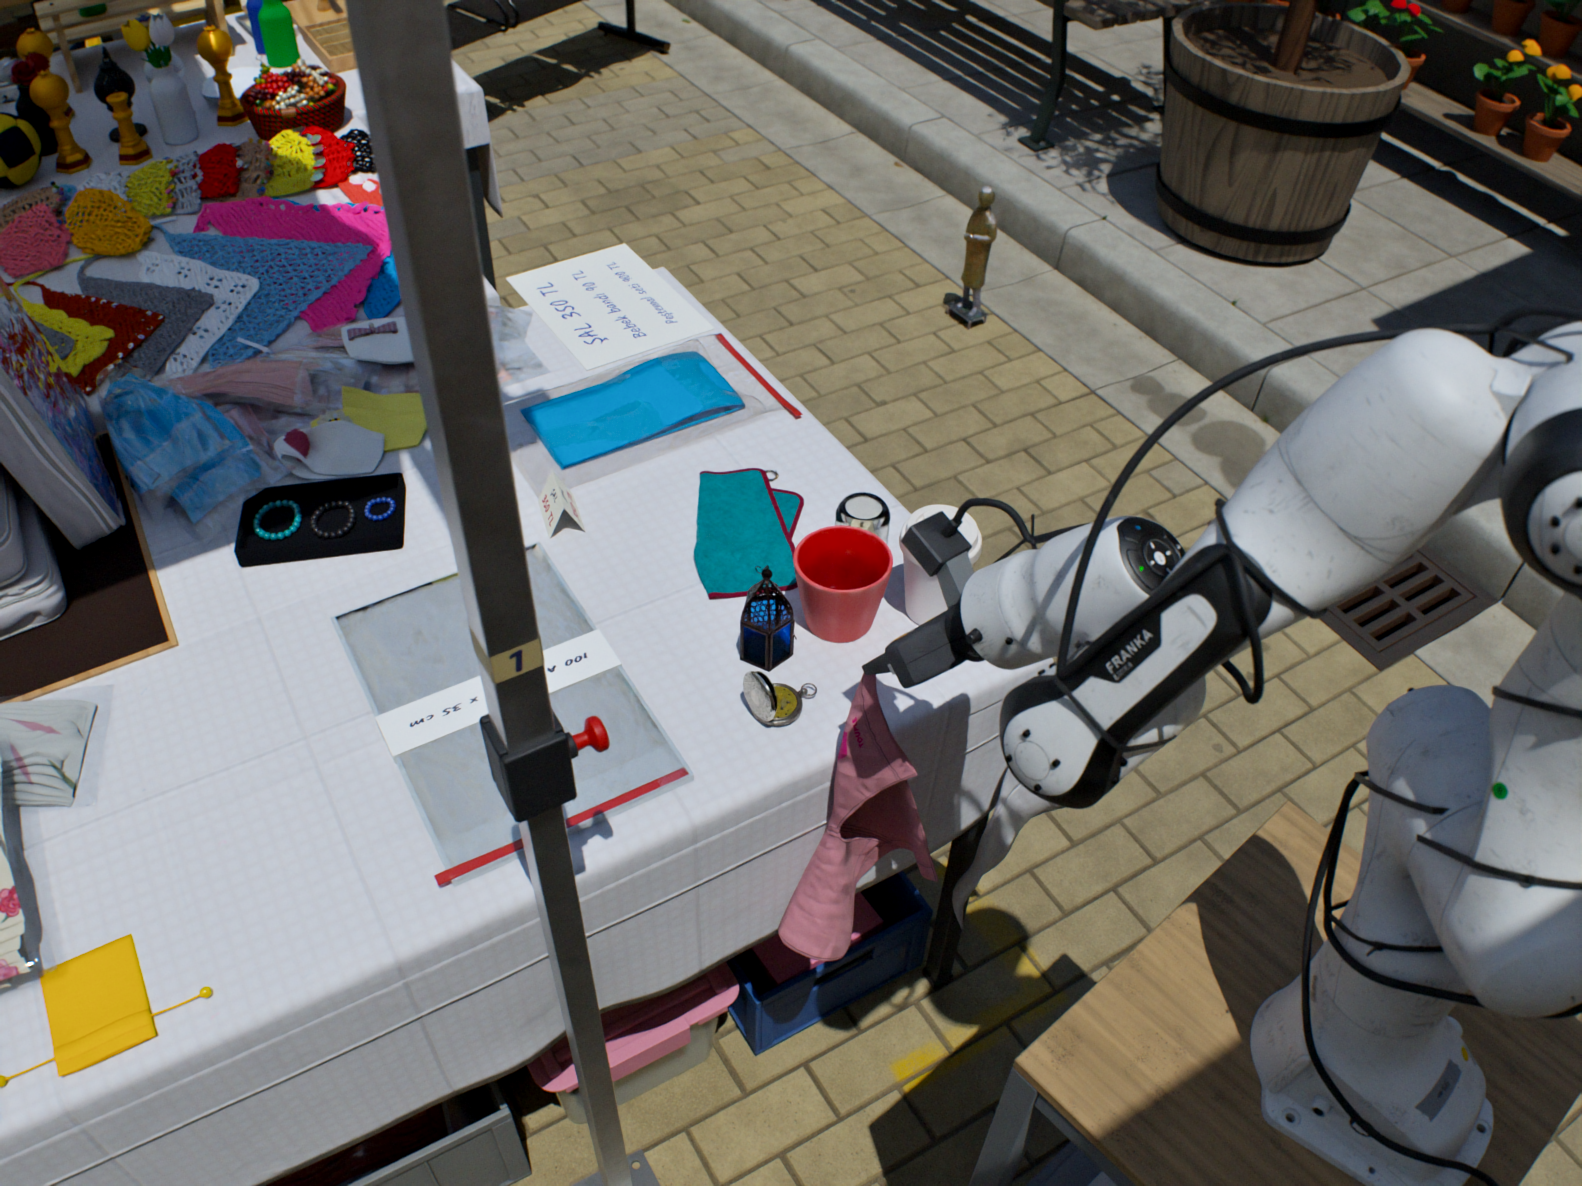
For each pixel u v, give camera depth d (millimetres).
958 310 3260
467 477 764
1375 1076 984
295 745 1305
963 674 1394
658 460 1649
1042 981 1952
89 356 1790
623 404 1712
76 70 2606
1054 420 2982
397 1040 1220
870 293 3368
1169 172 3314
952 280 3431
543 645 1398
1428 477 697
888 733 1240
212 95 2451
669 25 4767
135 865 1194
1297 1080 1037
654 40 4522
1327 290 3224
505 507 795
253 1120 1180
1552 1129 1044
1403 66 3033
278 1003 1100
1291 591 766
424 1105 1328
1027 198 3529
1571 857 754
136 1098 1065
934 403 3019
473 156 2625
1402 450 695
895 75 4141
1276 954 1172
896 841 1459
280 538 1514
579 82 4346
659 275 1978
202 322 1860
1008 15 4594
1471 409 674
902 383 3074
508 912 1183
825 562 1441
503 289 3353
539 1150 1750
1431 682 2411
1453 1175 1009
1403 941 916
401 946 1144
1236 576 761
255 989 1107
